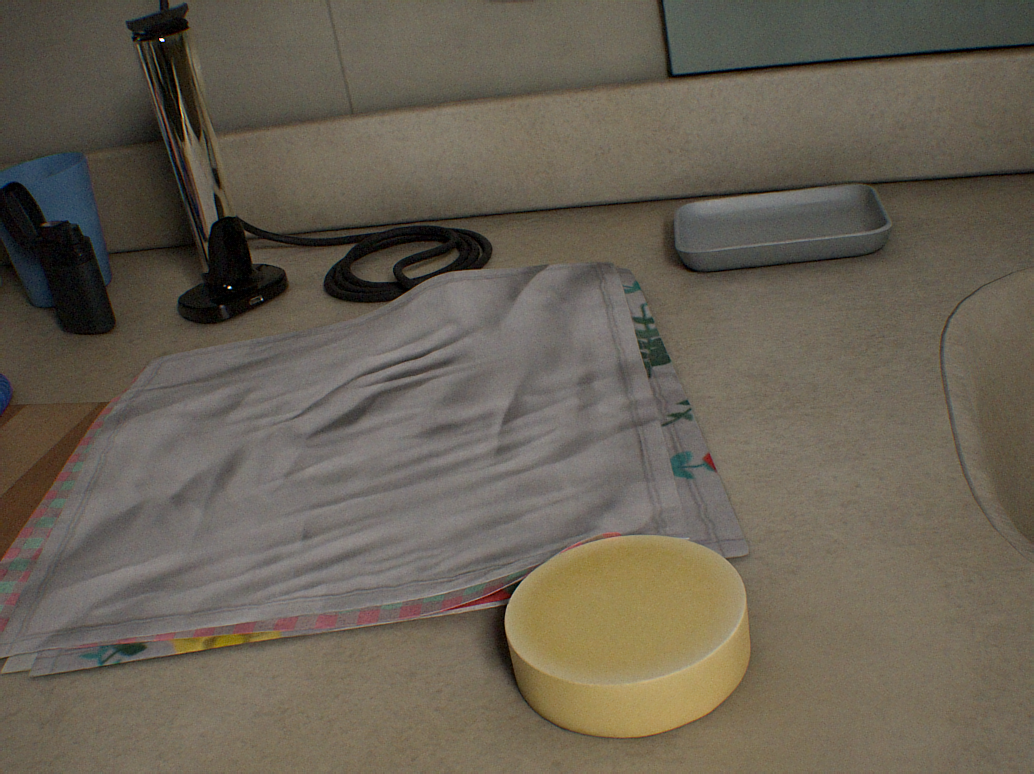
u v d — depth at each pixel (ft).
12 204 2.359
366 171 2.598
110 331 2.382
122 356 2.254
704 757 1.129
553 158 2.502
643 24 2.390
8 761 1.276
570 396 1.783
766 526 1.441
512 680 1.273
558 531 1.478
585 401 1.762
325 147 2.589
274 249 2.651
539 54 2.462
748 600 1.324
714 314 1.984
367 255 2.512
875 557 1.351
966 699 1.131
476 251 2.379
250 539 1.575
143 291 2.559
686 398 1.737
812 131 2.367
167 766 1.235
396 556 1.490
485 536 1.496
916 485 1.461
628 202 2.525
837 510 1.444
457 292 2.074
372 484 1.653
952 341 1.781
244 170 2.653
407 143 2.549
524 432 1.711
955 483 1.450
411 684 1.294
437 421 1.783
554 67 2.469
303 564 1.504
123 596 1.504
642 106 2.412
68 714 1.335
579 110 2.442
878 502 1.444
